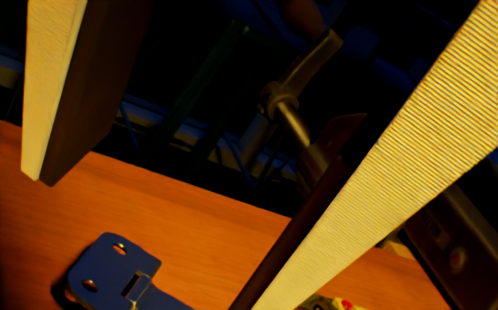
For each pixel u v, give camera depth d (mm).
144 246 491
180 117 2338
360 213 77
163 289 467
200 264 509
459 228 666
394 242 707
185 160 3077
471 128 65
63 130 95
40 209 463
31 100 93
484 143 65
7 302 389
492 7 58
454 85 63
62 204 479
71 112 93
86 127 100
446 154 68
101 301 386
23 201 461
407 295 635
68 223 468
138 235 497
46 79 90
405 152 70
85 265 402
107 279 402
